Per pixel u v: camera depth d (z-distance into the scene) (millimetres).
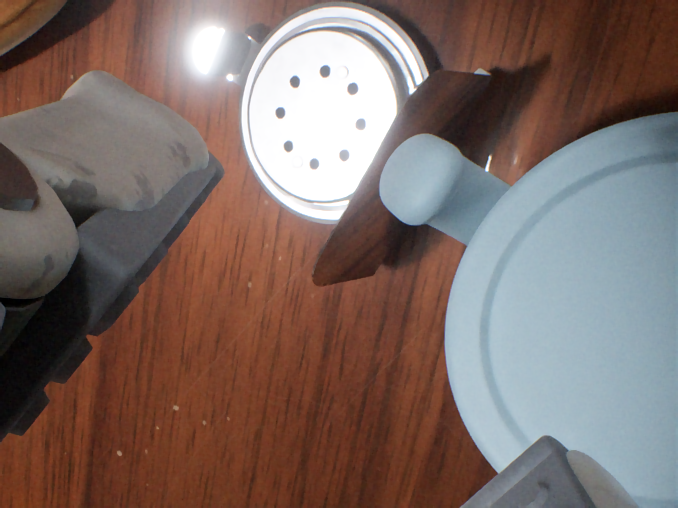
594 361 119
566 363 120
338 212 251
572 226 120
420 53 233
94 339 325
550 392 122
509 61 222
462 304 127
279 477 299
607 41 209
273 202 269
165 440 321
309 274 270
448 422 260
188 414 312
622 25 206
